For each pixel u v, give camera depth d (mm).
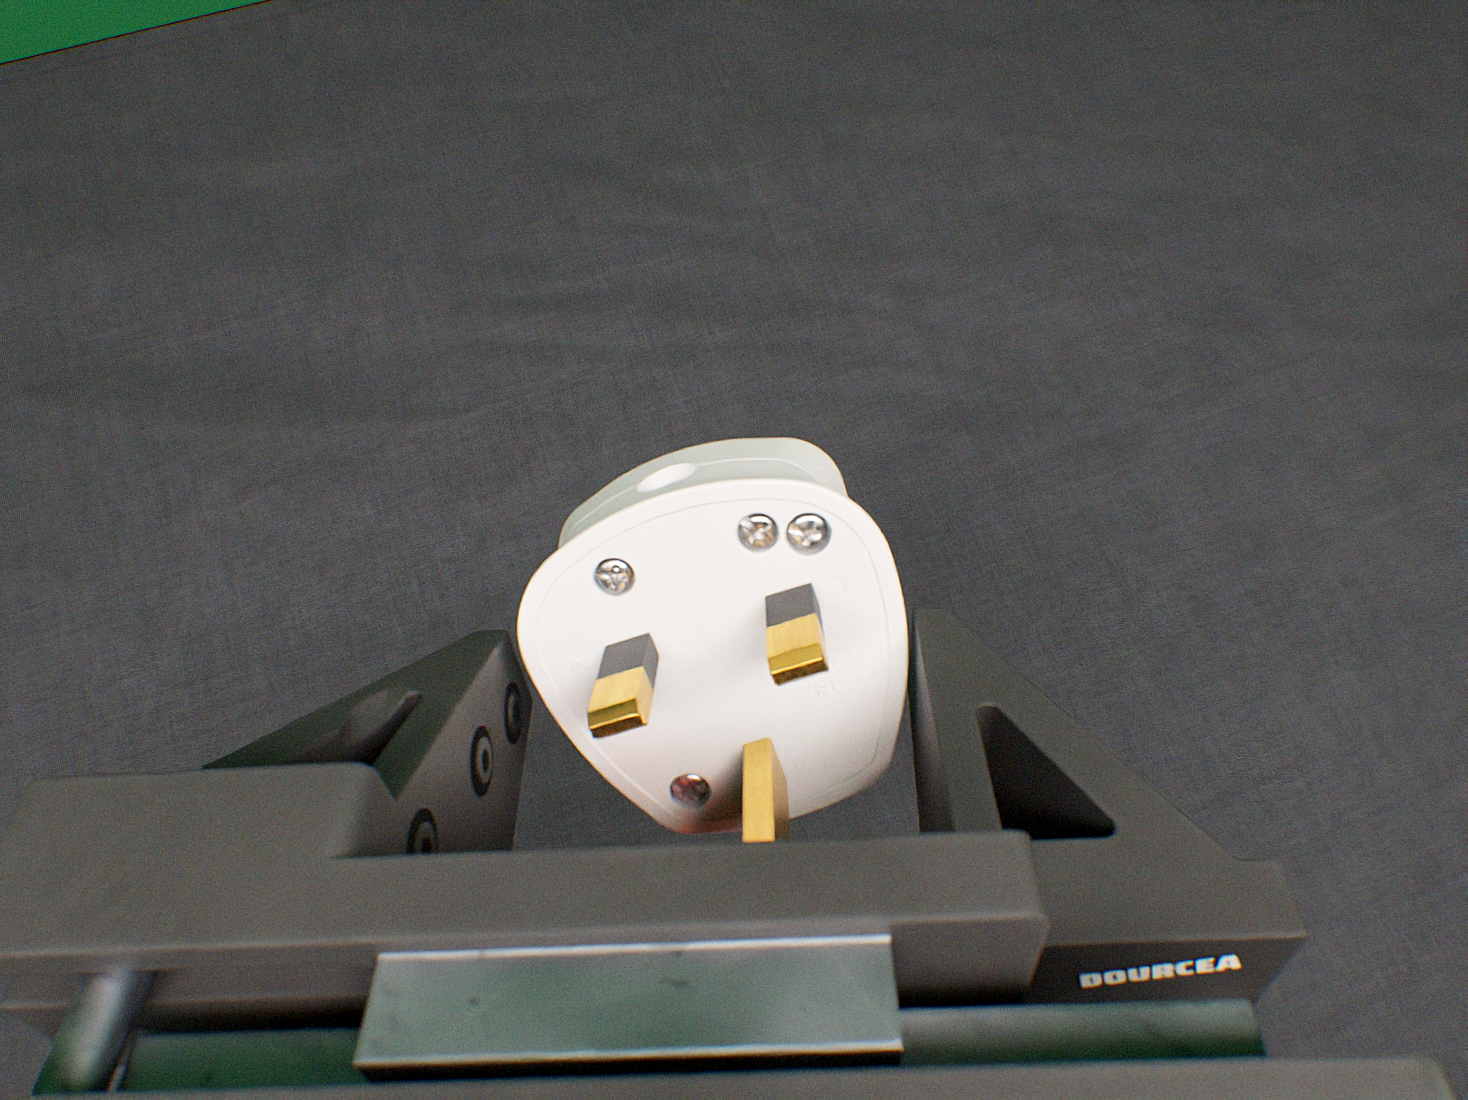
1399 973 403
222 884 81
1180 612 447
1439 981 402
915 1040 76
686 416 467
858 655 132
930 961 80
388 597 433
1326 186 525
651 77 529
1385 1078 65
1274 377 487
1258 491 468
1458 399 488
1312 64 551
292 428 456
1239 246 511
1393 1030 396
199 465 449
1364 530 464
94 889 81
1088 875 102
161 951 78
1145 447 472
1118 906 99
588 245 494
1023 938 77
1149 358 488
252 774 88
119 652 421
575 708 135
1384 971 403
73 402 456
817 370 478
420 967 77
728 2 547
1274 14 562
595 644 132
